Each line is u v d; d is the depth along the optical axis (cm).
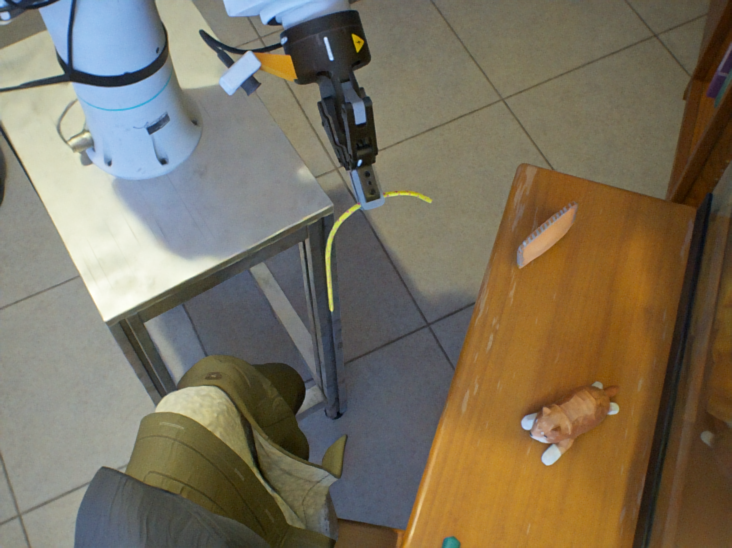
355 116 78.5
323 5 80.1
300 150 218.0
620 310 113.3
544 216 119.8
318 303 138.0
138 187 118.7
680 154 206.6
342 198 211.5
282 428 115.5
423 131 220.3
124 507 82.5
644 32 234.2
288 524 108.5
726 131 174.3
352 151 80.6
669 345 111.1
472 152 217.2
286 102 224.8
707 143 178.3
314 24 79.6
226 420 97.6
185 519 83.9
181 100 117.3
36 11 239.7
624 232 118.6
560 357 110.5
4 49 129.9
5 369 192.5
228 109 124.4
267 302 186.2
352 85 80.0
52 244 206.6
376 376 190.9
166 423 91.1
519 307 113.7
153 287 111.8
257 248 115.5
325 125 88.7
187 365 192.5
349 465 182.1
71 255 114.0
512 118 221.8
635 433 105.9
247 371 112.5
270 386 118.2
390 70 229.2
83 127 122.5
